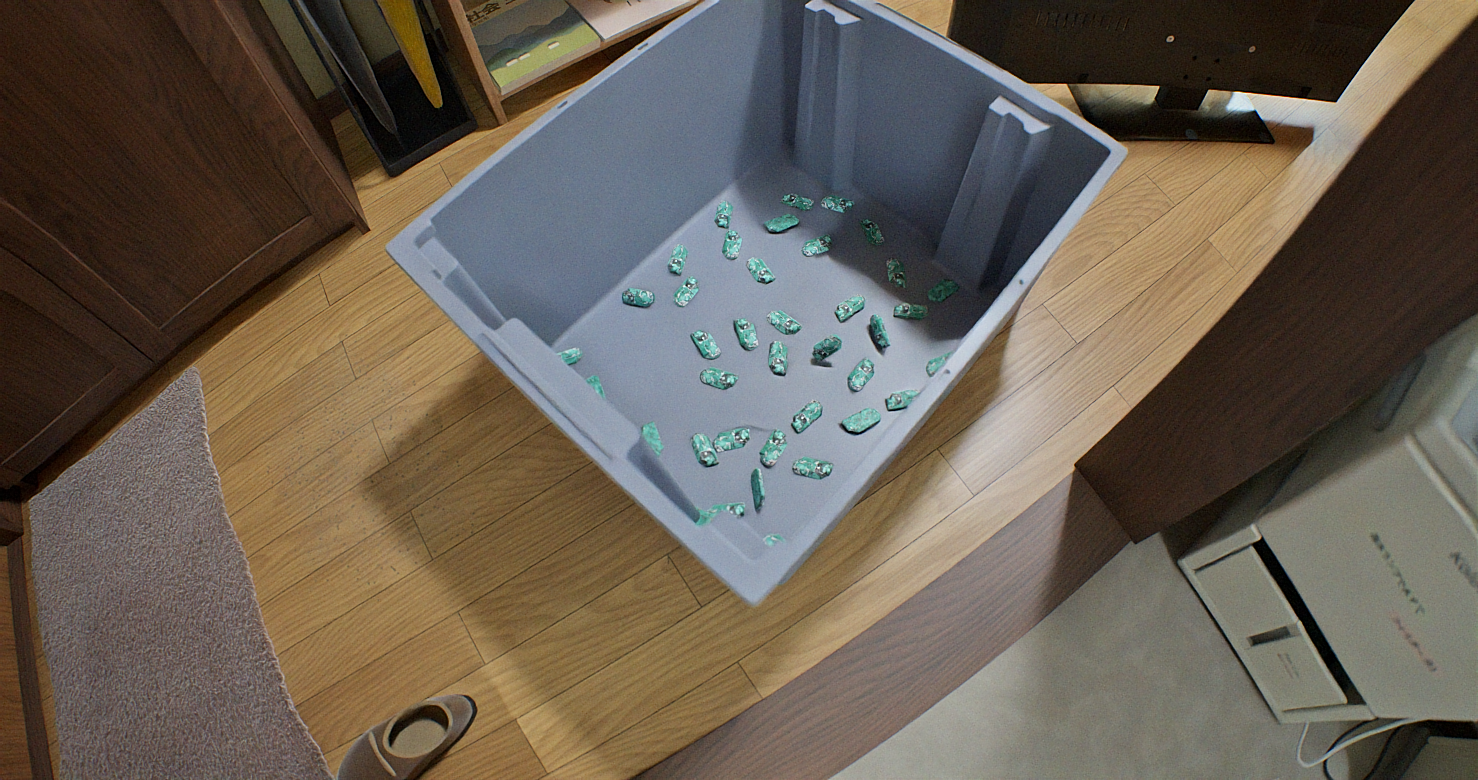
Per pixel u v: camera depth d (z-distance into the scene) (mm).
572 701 804
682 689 807
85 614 834
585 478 919
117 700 781
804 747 769
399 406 973
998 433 915
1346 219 368
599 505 903
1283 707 684
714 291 1017
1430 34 1303
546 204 821
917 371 952
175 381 1000
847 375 955
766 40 934
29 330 741
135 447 956
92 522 903
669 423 940
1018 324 978
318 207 983
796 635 827
